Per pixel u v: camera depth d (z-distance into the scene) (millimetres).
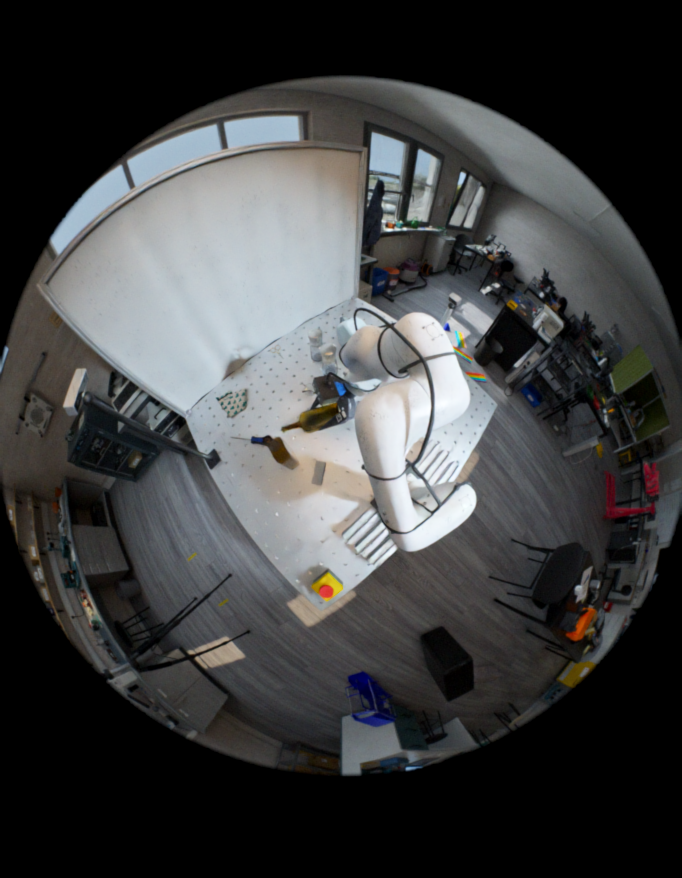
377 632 956
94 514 871
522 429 1583
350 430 655
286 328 800
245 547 1215
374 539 498
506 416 1638
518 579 1003
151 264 221
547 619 631
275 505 562
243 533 1257
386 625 981
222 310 515
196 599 958
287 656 829
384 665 793
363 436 219
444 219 1935
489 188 1286
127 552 998
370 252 1907
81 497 790
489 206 1762
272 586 1107
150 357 407
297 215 396
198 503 1319
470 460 1475
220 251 347
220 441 636
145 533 1138
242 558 1178
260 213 319
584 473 1327
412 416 203
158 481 1360
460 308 2307
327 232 522
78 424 570
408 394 207
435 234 2011
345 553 510
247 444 634
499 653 632
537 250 1743
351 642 919
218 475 590
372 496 576
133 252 152
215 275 399
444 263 2556
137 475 1274
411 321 214
